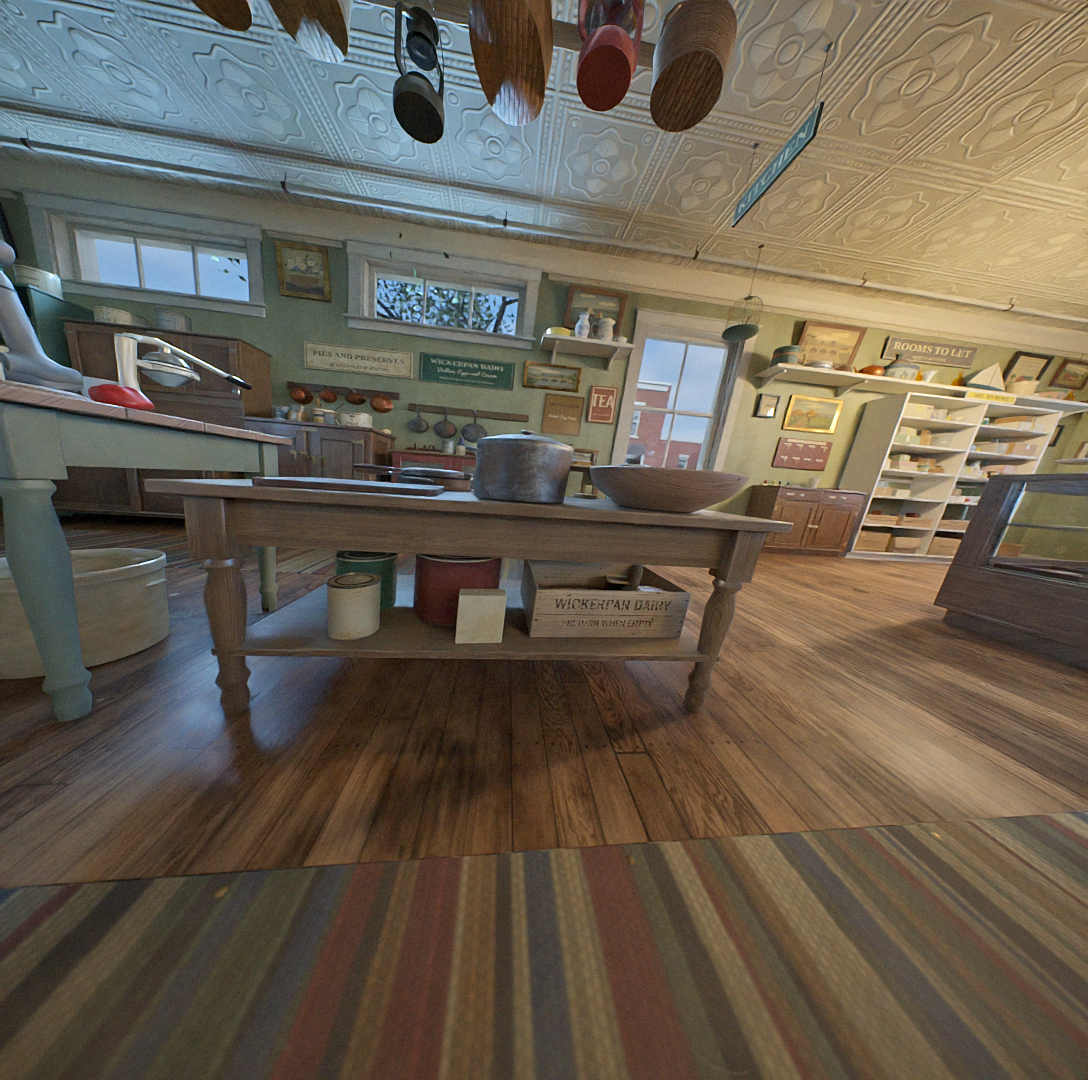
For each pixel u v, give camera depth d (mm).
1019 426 3011
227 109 1682
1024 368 3169
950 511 3521
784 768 611
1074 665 1150
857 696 861
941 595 1508
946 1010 326
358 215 2311
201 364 913
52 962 313
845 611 1549
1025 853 486
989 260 2291
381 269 2570
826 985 337
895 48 1274
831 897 413
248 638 645
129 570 765
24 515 508
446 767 559
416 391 2728
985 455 3106
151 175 2116
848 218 2042
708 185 1895
